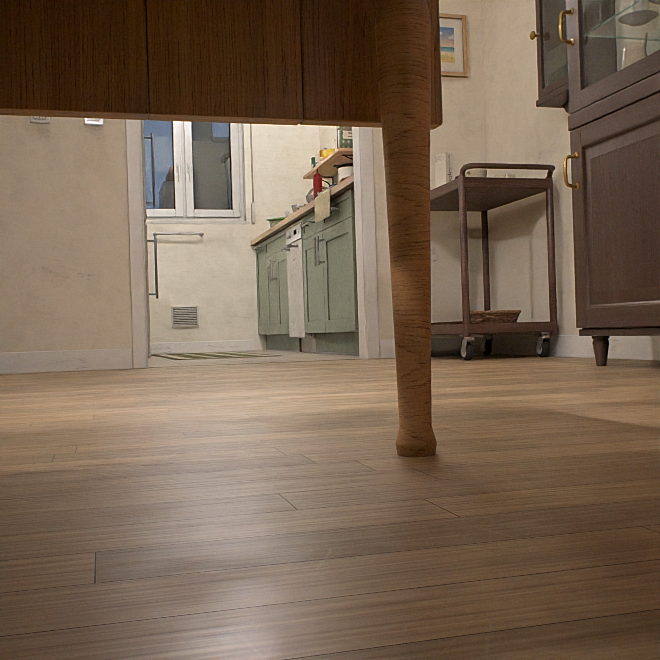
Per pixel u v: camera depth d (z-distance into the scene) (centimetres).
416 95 86.7
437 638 35.9
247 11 92.9
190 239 686.8
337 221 459.0
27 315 355.7
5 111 87.3
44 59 87.3
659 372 219.4
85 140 362.6
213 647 35.7
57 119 359.7
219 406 157.1
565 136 341.8
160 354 633.7
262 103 93.3
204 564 48.7
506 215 393.1
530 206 371.1
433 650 34.6
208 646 35.8
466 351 338.1
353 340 458.9
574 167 261.9
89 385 243.4
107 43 89.0
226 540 54.3
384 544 52.0
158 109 90.3
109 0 89.1
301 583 44.4
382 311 397.1
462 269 334.2
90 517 62.6
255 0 93.2
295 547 51.9
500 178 338.0
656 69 222.5
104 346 363.8
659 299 225.3
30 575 47.6
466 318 333.7
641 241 230.9
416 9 86.6
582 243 258.9
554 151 350.3
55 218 359.1
